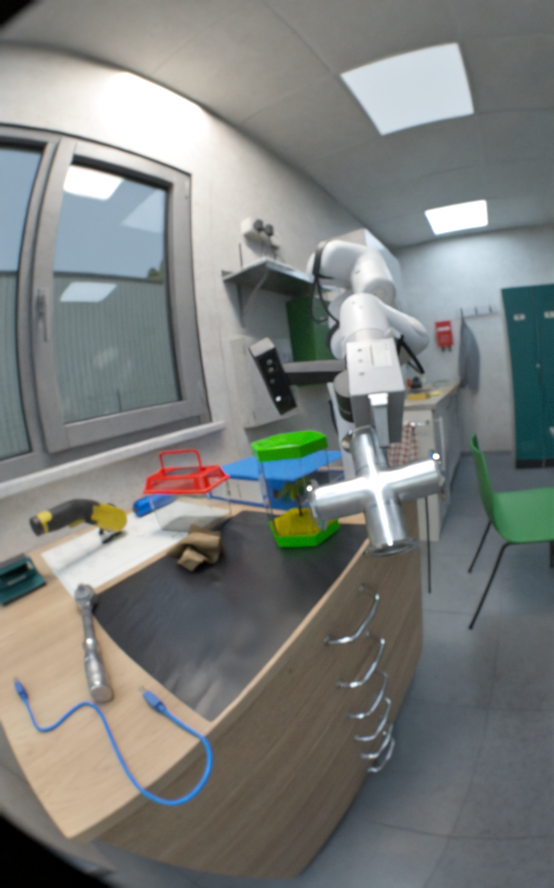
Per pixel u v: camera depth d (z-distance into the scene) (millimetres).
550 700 627
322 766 325
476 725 637
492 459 3257
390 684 635
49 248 519
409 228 2823
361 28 562
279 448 488
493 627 1074
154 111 694
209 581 424
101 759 103
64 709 141
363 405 337
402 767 538
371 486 298
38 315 527
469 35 537
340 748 384
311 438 526
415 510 846
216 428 1072
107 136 569
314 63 767
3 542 416
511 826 220
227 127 1070
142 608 347
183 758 137
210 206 1057
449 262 3142
